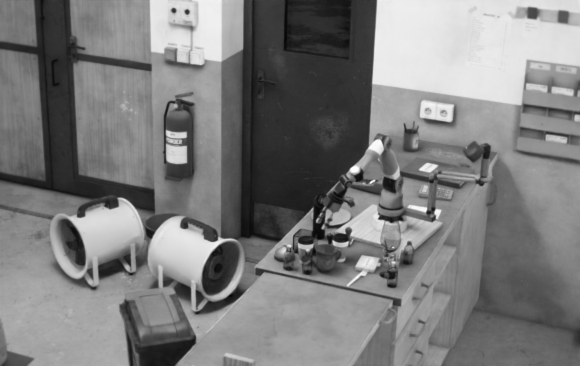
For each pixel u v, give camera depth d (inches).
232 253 232.45
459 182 198.90
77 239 235.46
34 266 246.12
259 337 147.92
